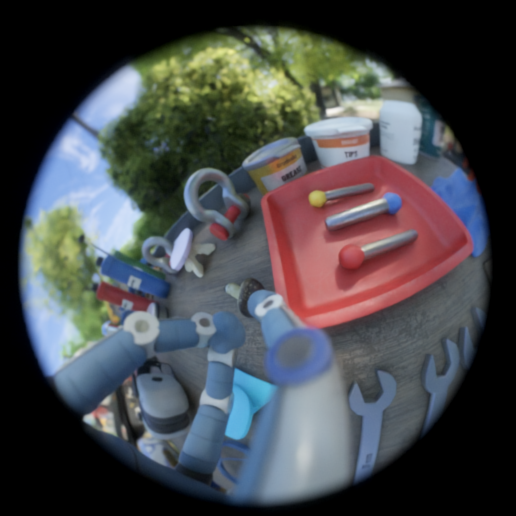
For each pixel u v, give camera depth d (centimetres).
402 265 5.7
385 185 8.3
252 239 17.5
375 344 5.3
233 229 17.8
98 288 13.6
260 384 7.8
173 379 12.4
